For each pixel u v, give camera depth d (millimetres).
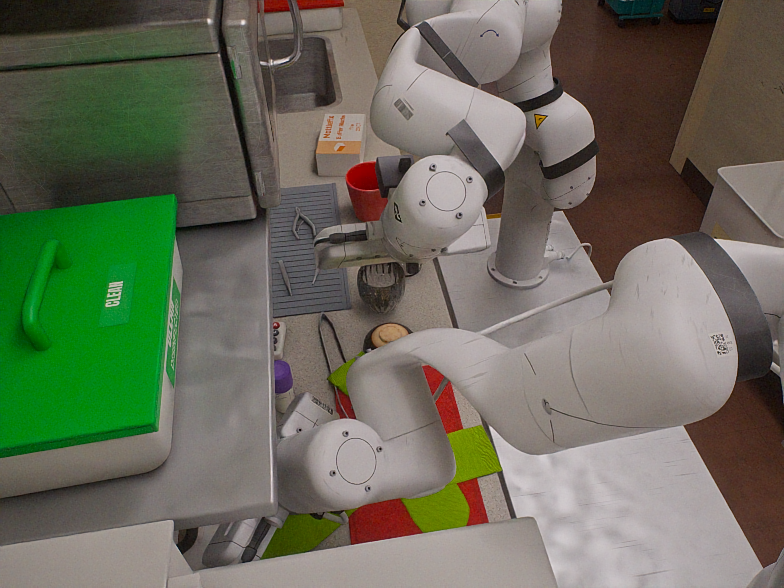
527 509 914
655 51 3926
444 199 524
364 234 644
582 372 408
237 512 450
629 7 4110
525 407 440
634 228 2698
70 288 496
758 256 426
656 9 4141
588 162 983
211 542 631
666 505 915
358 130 1465
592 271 1270
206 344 557
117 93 549
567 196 1014
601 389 398
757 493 1830
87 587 344
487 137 539
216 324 574
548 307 601
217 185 630
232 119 583
